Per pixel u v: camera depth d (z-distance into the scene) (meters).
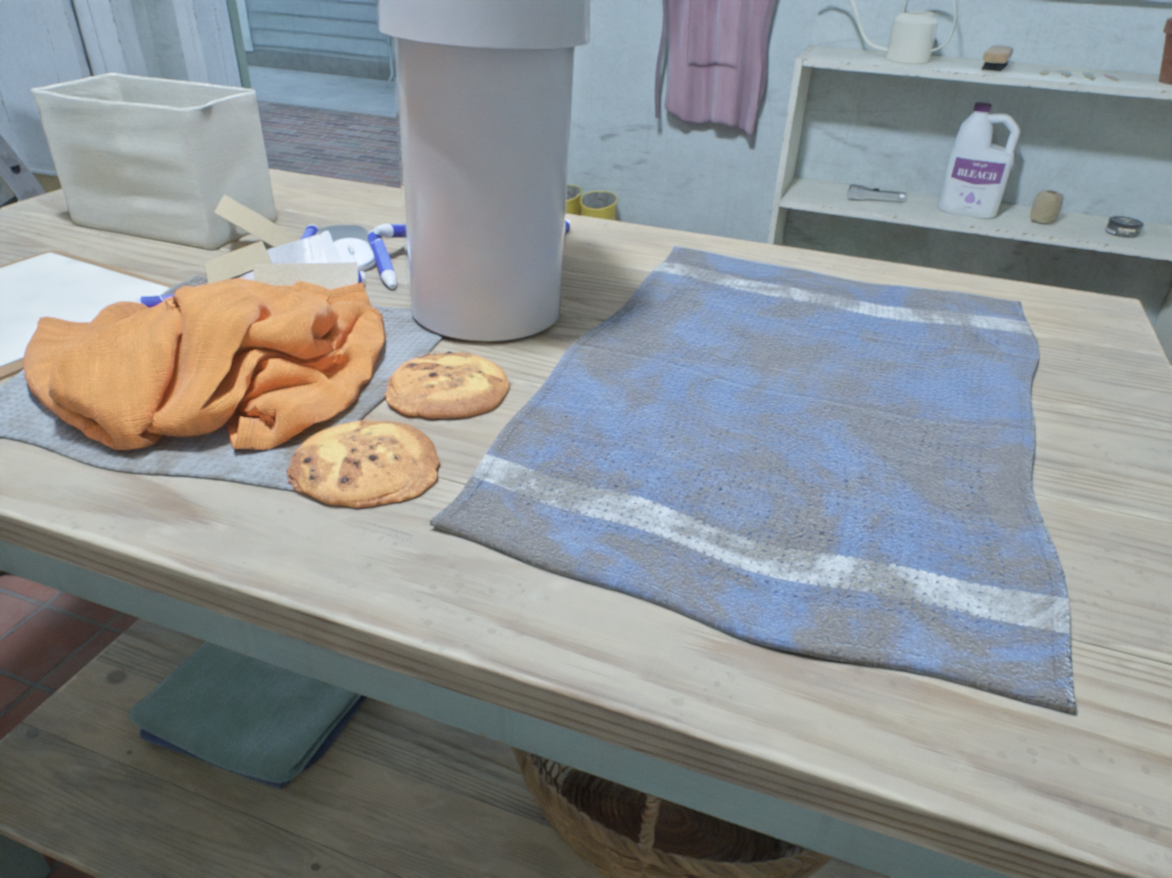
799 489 0.577
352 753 1.126
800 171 2.618
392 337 0.757
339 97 5.651
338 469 0.561
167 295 0.770
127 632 1.294
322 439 0.591
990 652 0.454
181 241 0.931
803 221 2.693
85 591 0.670
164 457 0.587
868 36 2.367
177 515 0.538
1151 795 0.389
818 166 2.591
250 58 6.495
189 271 0.874
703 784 0.521
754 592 0.488
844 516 0.553
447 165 0.670
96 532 0.521
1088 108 2.273
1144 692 0.441
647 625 0.470
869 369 0.730
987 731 0.417
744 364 0.729
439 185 0.681
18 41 3.156
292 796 1.070
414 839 1.027
